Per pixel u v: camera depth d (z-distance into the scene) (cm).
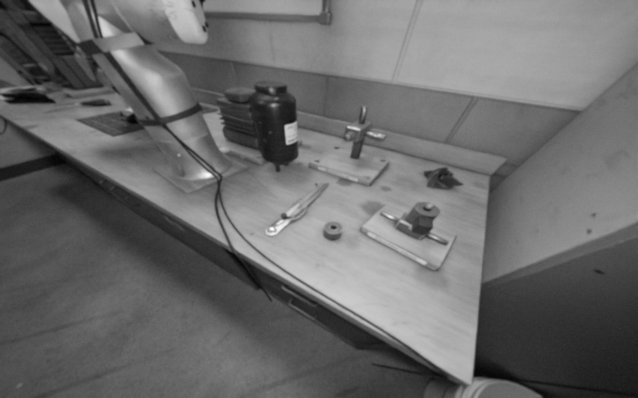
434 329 28.7
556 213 33.6
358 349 85.9
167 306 105.7
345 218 44.8
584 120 41.1
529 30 40.0
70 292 108.9
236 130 62.8
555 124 47.6
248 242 38.2
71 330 95.8
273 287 88.3
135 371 85.7
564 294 31.5
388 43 52.2
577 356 40.6
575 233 28.2
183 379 84.4
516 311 40.0
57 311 101.7
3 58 150.5
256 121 44.5
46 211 152.7
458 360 26.0
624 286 26.0
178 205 45.7
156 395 80.5
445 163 65.1
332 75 65.1
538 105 47.0
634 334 30.4
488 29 42.5
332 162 59.4
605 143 32.5
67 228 141.4
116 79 33.9
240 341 95.4
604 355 36.6
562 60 40.6
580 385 47.7
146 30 30.5
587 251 25.4
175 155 46.7
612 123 33.6
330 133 78.9
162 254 129.0
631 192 24.4
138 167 56.6
